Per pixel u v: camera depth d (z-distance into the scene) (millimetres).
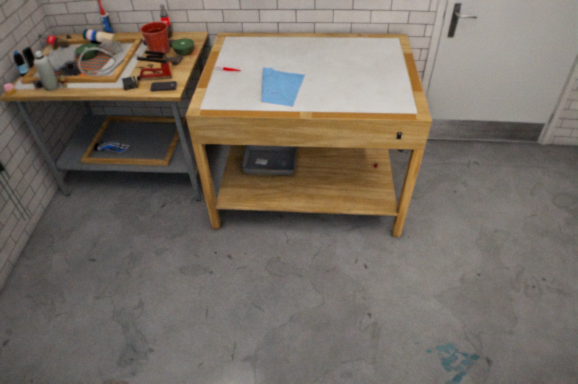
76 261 2623
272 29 2779
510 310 2291
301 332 2255
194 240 2706
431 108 3113
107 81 2395
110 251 2669
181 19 2778
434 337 2208
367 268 2517
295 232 2722
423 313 2306
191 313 2354
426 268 2504
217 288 2458
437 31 2682
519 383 2008
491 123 3158
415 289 2410
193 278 2510
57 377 2113
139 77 2392
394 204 2572
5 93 2390
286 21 2733
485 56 2783
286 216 2819
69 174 3180
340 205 2580
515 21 2586
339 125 2089
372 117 2060
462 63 2837
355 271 2505
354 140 2148
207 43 2887
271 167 2832
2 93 2438
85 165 2868
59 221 2857
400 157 3186
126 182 3098
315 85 2277
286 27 2761
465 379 2046
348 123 2076
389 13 2639
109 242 2719
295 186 2706
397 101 2148
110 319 2343
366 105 2133
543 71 2808
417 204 2855
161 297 2430
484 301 2339
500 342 2167
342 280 2466
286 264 2555
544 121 3097
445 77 2924
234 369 2131
